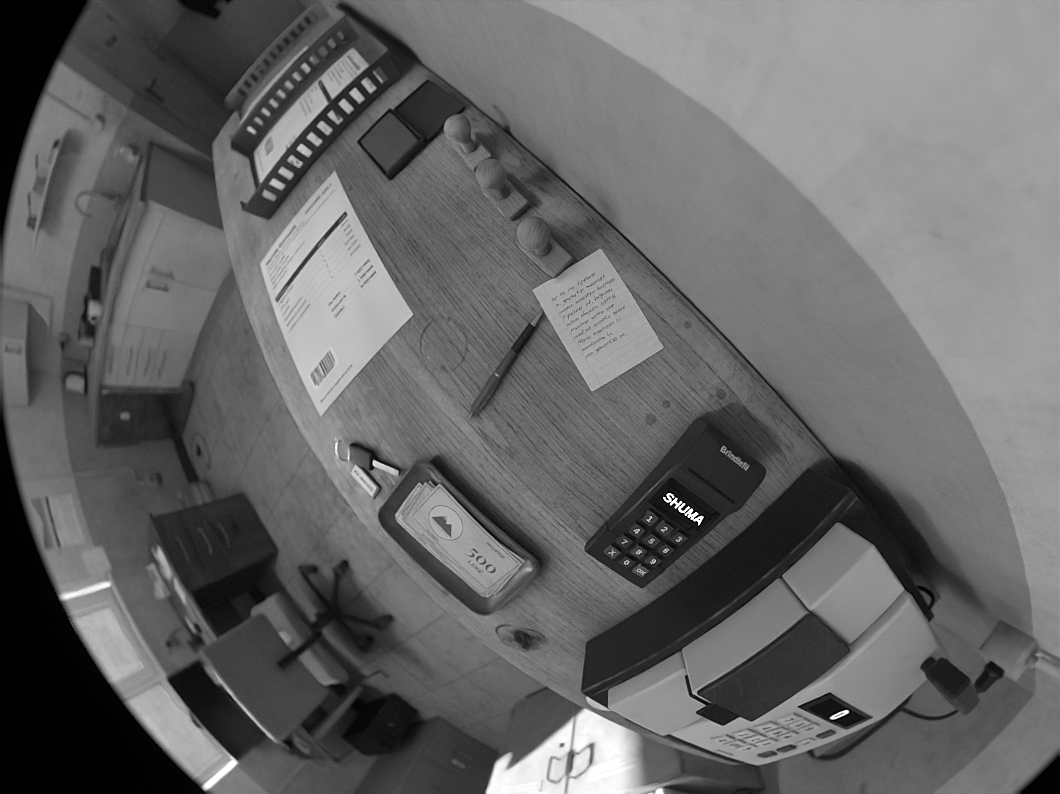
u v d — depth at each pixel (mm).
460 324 379
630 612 340
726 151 152
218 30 841
